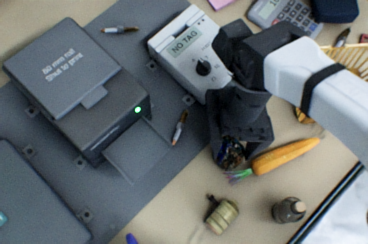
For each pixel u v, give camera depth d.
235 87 0.579
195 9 0.749
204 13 0.747
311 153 0.712
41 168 0.678
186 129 0.715
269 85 0.460
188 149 0.701
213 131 0.621
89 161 0.629
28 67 0.597
